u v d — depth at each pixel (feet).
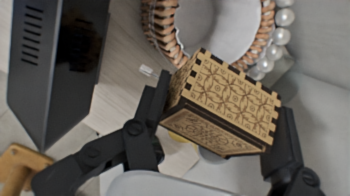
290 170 0.419
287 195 0.370
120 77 1.308
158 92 0.426
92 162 0.347
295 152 0.413
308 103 1.606
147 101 0.440
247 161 1.652
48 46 0.496
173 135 1.198
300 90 1.718
